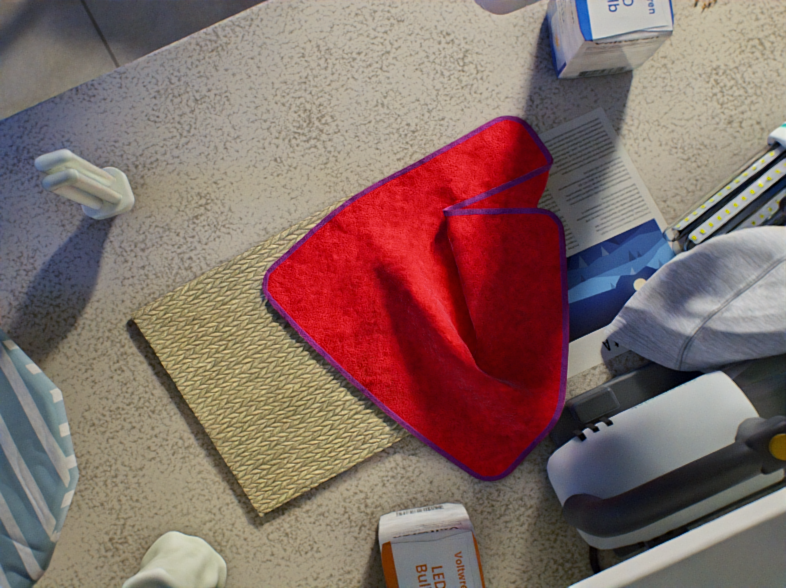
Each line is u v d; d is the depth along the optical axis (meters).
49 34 1.809
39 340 0.893
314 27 0.901
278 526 0.888
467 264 0.881
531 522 0.888
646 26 0.782
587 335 0.892
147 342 0.893
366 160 0.898
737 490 0.799
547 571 0.886
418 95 0.899
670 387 0.879
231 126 0.899
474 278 0.880
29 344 0.893
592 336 0.892
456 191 0.891
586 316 0.893
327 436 0.886
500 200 0.890
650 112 0.898
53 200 0.897
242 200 0.897
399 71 0.900
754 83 0.899
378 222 0.890
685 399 0.809
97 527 0.888
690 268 0.845
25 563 0.776
